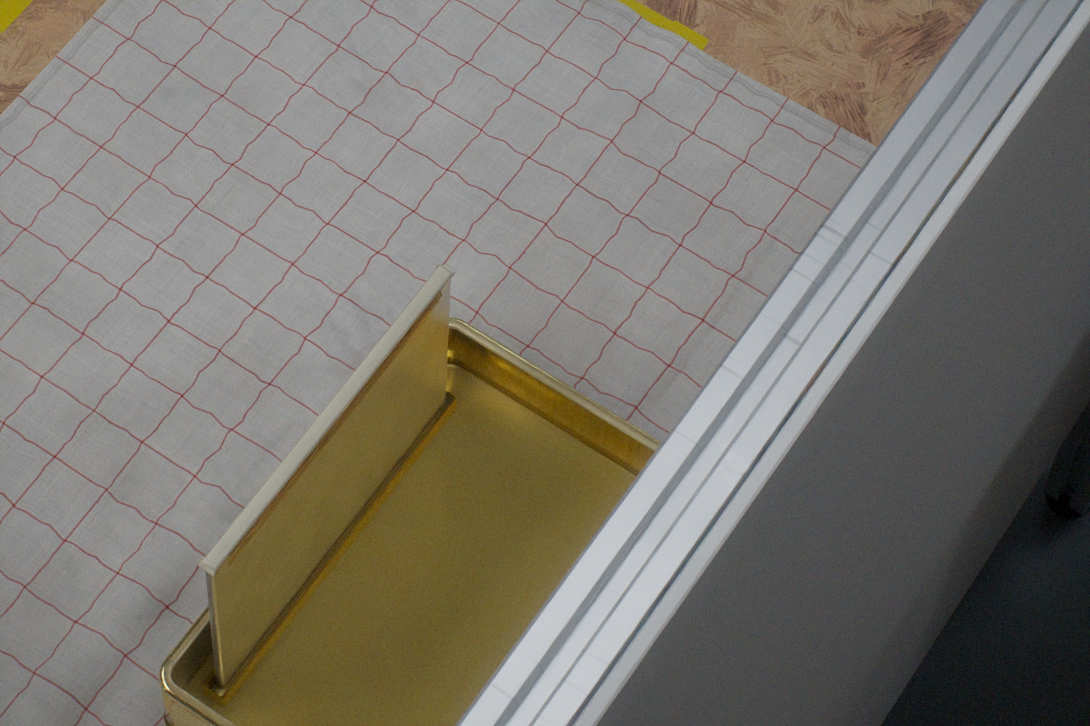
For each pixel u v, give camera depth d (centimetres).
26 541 183.4
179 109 200.9
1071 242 140.4
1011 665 258.0
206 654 178.4
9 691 178.0
